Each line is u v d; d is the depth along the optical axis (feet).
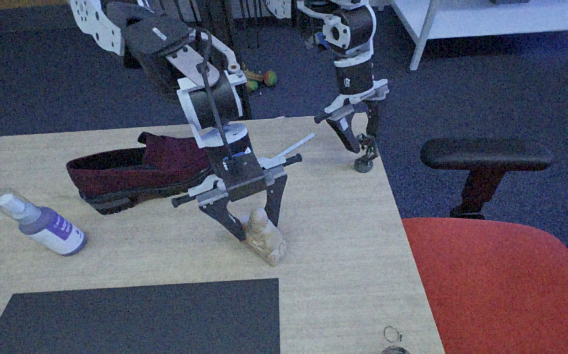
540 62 6.627
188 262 1.500
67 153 2.056
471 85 6.211
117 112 6.217
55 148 2.095
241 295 1.374
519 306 1.872
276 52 7.485
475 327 1.809
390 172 4.829
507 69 6.517
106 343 1.273
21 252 1.582
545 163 1.803
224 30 1.881
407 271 1.416
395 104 5.935
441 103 5.884
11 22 8.895
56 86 6.977
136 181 1.615
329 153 1.933
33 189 1.861
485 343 1.752
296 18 1.645
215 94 0.974
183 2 8.504
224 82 0.982
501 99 5.872
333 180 1.789
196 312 1.336
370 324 1.277
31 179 1.916
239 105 1.021
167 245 1.566
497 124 5.423
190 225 1.638
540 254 2.076
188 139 1.806
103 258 1.537
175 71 1.070
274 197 1.287
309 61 7.134
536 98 5.838
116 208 1.686
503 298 1.906
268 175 1.191
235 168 0.942
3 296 1.435
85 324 1.327
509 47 7.093
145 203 1.749
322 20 1.472
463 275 2.008
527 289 1.933
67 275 1.487
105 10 1.138
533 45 7.097
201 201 1.179
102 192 1.579
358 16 1.279
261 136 2.069
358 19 1.278
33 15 8.765
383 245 1.506
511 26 6.207
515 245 2.123
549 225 4.093
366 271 1.426
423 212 4.322
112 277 1.469
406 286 1.372
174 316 1.330
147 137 1.554
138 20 1.110
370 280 1.397
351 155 1.913
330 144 1.986
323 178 1.803
